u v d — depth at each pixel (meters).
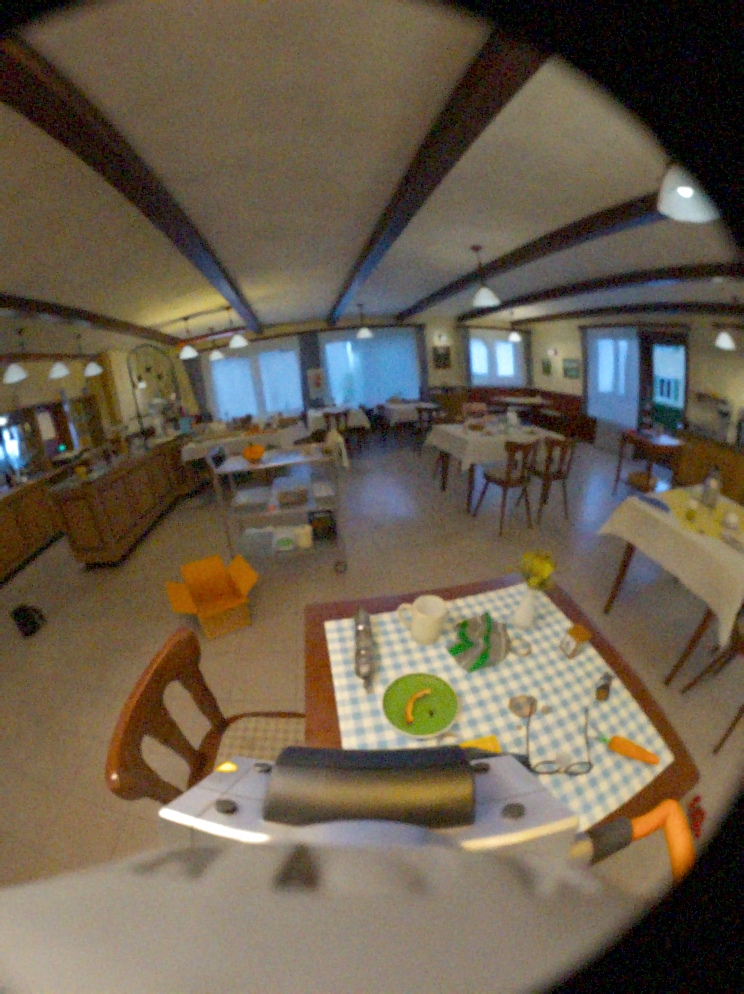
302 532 2.197
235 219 1.653
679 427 1.764
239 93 0.495
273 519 3.351
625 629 1.006
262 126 0.722
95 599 2.419
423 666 0.602
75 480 2.870
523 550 1.986
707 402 1.278
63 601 2.442
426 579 1.990
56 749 1.136
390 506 3.166
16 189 0.670
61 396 4.369
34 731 1.223
